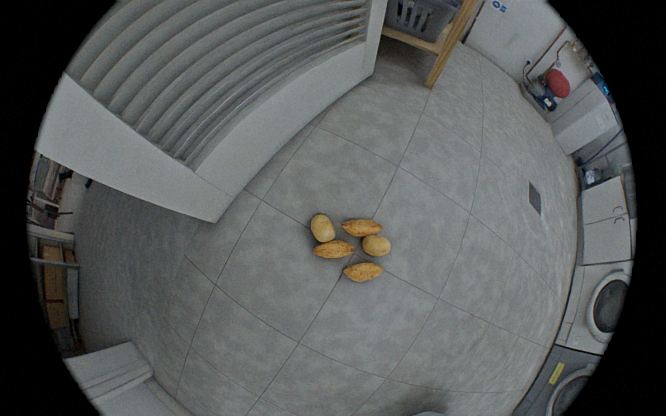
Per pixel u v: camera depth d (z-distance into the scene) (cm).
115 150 13.0
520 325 42.7
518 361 37.6
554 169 61.1
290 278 49.6
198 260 50.2
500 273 48.8
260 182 55.7
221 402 37.4
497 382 36.3
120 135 12.7
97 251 48.2
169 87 20.7
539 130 68.4
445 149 59.0
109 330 37.5
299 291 48.9
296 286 49.2
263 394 40.1
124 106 11.5
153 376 35.7
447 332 45.2
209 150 34.1
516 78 79.5
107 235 50.8
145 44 7.3
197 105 30.4
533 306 44.1
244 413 36.8
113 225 52.1
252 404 38.5
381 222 53.0
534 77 61.1
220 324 45.8
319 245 48.6
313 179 55.8
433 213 53.6
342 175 56.1
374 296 48.5
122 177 16.6
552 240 50.7
